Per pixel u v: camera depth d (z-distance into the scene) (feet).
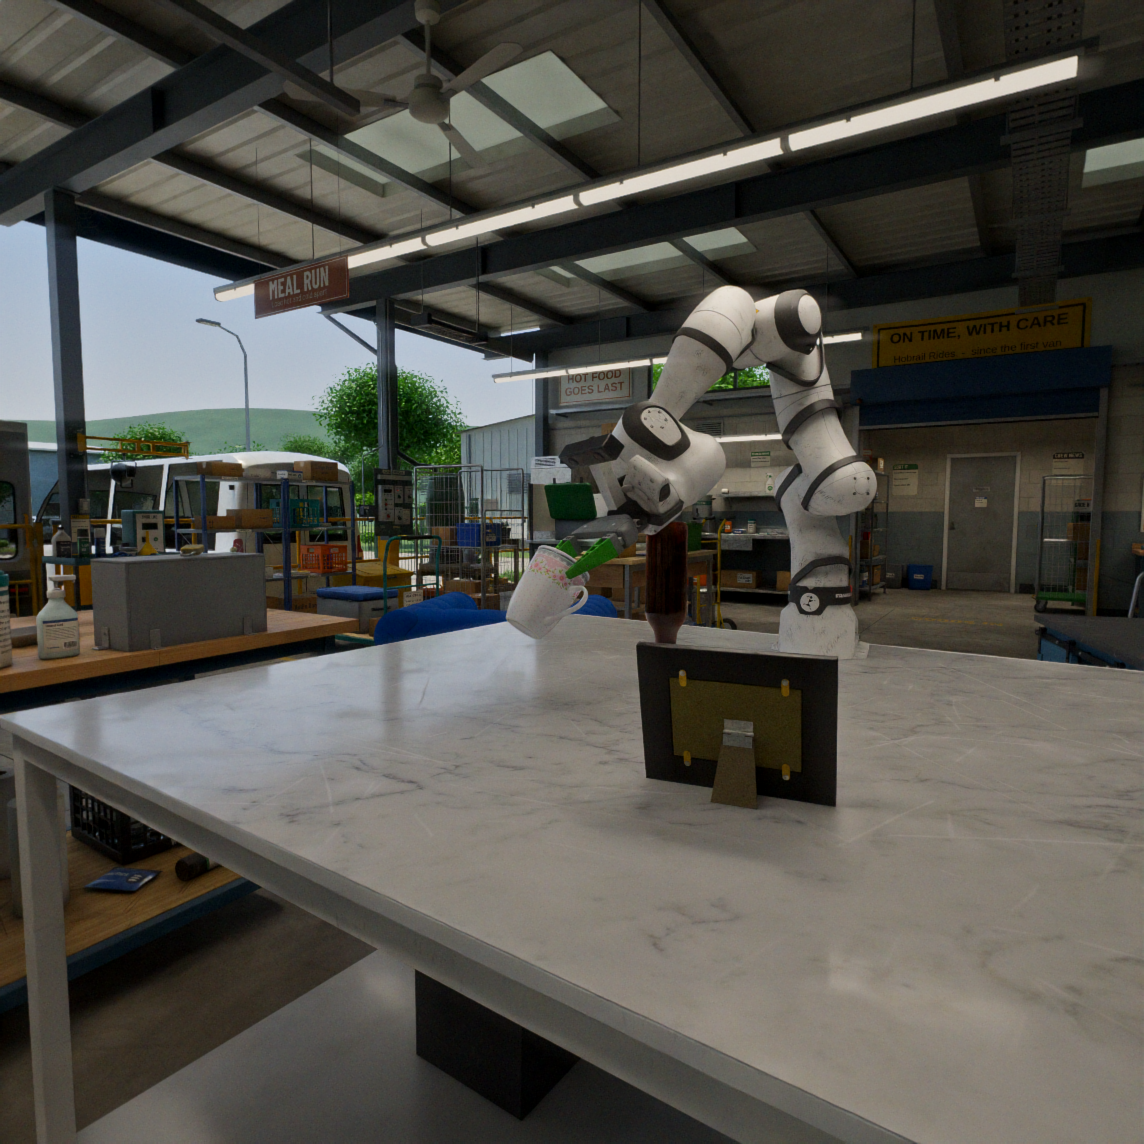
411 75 16.307
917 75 16.287
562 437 37.485
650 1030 1.341
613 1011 1.388
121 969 6.152
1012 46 11.304
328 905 1.969
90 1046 5.263
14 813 5.782
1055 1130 1.097
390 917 1.765
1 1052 5.202
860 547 32.072
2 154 19.939
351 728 3.142
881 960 1.515
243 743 2.936
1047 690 3.820
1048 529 34.108
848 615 4.639
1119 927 1.635
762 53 15.515
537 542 27.359
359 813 2.254
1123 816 2.234
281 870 2.094
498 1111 3.777
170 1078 3.994
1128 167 21.258
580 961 1.511
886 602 31.409
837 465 4.369
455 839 2.076
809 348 4.308
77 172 18.228
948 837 2.090
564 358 37.421
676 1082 1.354
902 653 4.825
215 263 26.379
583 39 15.062
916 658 4.660
